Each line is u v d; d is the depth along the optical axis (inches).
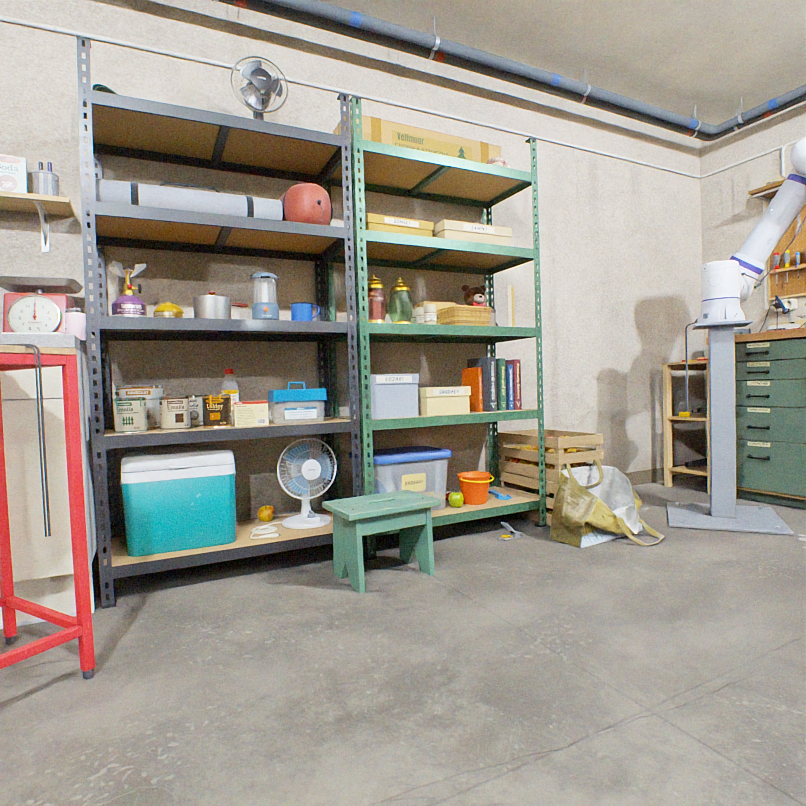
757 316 129.56
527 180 93.69
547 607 61.74
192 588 71.10
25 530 58.36
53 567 59.62
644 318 131.97
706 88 116.98
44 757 37.74
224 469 73.35
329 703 44.03
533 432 113.96
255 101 77.23
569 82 105.45
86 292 63.59
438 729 40.22
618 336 127.90
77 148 76.95
